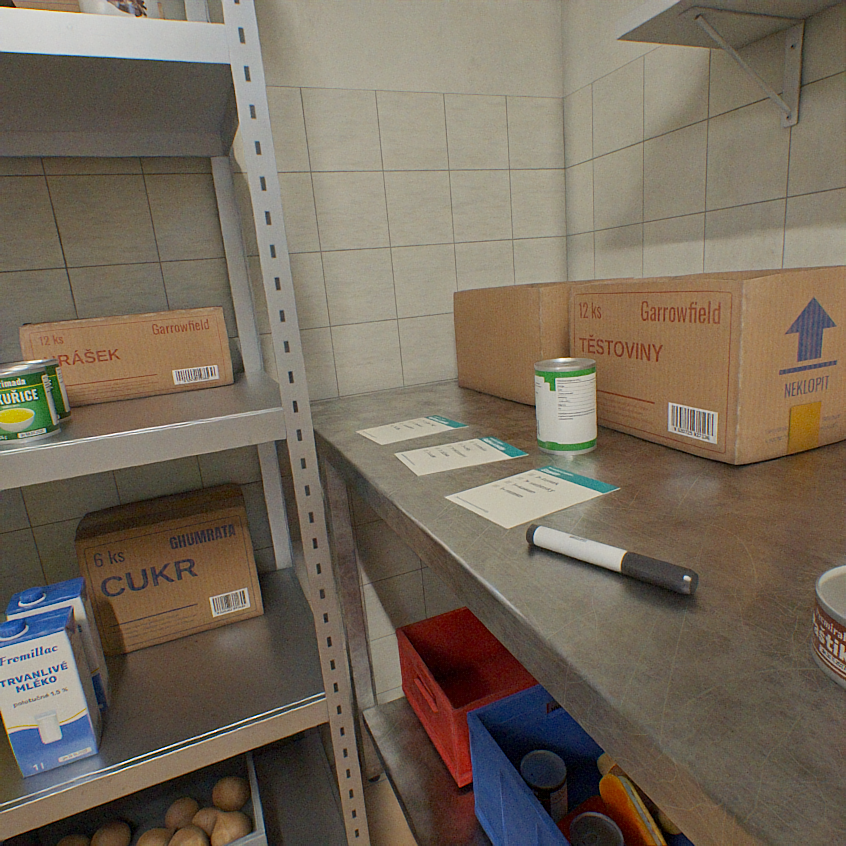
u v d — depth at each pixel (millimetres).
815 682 303
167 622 997
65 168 968
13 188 946
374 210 1184
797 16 797
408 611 1402
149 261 1043
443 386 1244
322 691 845
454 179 1238
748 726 279
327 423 994
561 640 356
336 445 849
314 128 1109
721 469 617
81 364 874
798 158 852
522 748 1004
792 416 629
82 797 723
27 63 671
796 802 239
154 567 972
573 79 1260
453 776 1080
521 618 385
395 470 711
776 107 869
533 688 995
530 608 393
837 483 554
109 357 886
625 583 414
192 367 932
